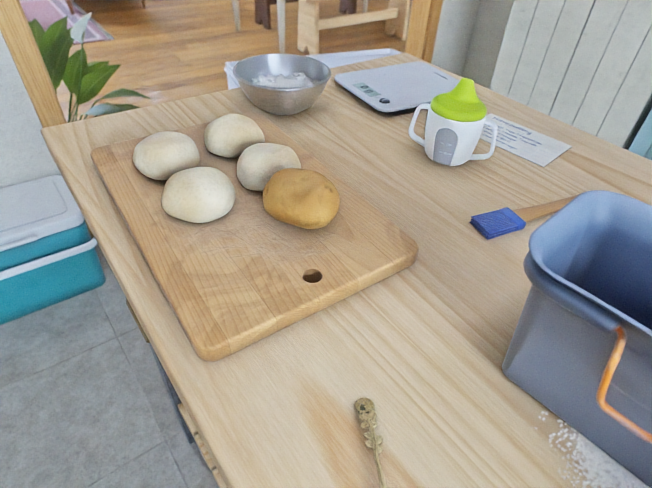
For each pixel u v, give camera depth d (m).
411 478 0.309
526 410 0.354
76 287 1.551
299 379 0.363
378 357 0.383
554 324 0.305
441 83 0.821
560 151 0.685
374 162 0.628
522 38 1.883
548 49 1.814
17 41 1.304
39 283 1.456
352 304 0.427
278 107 0.683
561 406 0.338
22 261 1.376
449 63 2.560
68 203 1.440
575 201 0.329
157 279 0.416
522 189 0.599
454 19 2.380
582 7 1.659
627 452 0.311
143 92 2.875
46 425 1.225
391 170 0.614
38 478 1.124
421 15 2.285
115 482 1.127
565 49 1.761
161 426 1.241
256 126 0.577
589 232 0.350
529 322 0.321
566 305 0.275
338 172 0.602
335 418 0.339
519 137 0.712
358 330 0.404
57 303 1.544
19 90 1.386
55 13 3.975
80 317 1.505
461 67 2.647
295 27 4.140
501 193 0.588
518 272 0.475
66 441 1.196
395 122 0.727
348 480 0.306
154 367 1.379
